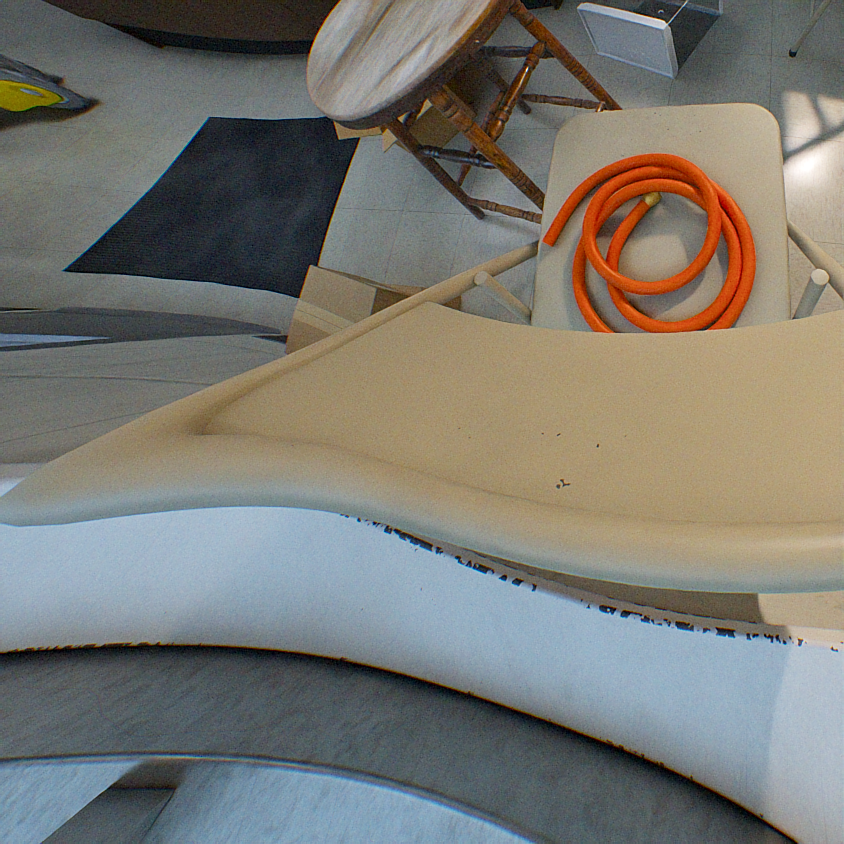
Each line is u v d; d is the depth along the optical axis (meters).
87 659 0.252
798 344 0.236
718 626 0.214
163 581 0.261
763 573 0.081
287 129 1.286
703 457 0.151
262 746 0.203
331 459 0.106
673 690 0.201
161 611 0.255
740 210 0.453
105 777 0.210
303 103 1.325
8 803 0.214
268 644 0.239
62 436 0.403
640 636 0.213
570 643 0.215
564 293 0.466
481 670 0.216
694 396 0.197
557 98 0.944
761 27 1.077
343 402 0.164
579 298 0.445
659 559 0.086
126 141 1.371
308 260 1.078
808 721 0.189
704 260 0.432
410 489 0.098
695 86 1.043
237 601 0.249
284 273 1.081
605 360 0.244
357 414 0.159
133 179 1.305
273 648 0.238
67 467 0.115
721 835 0.179
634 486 0.137
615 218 0.483
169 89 1.449
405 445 0.147
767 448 0.150
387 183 1.108
